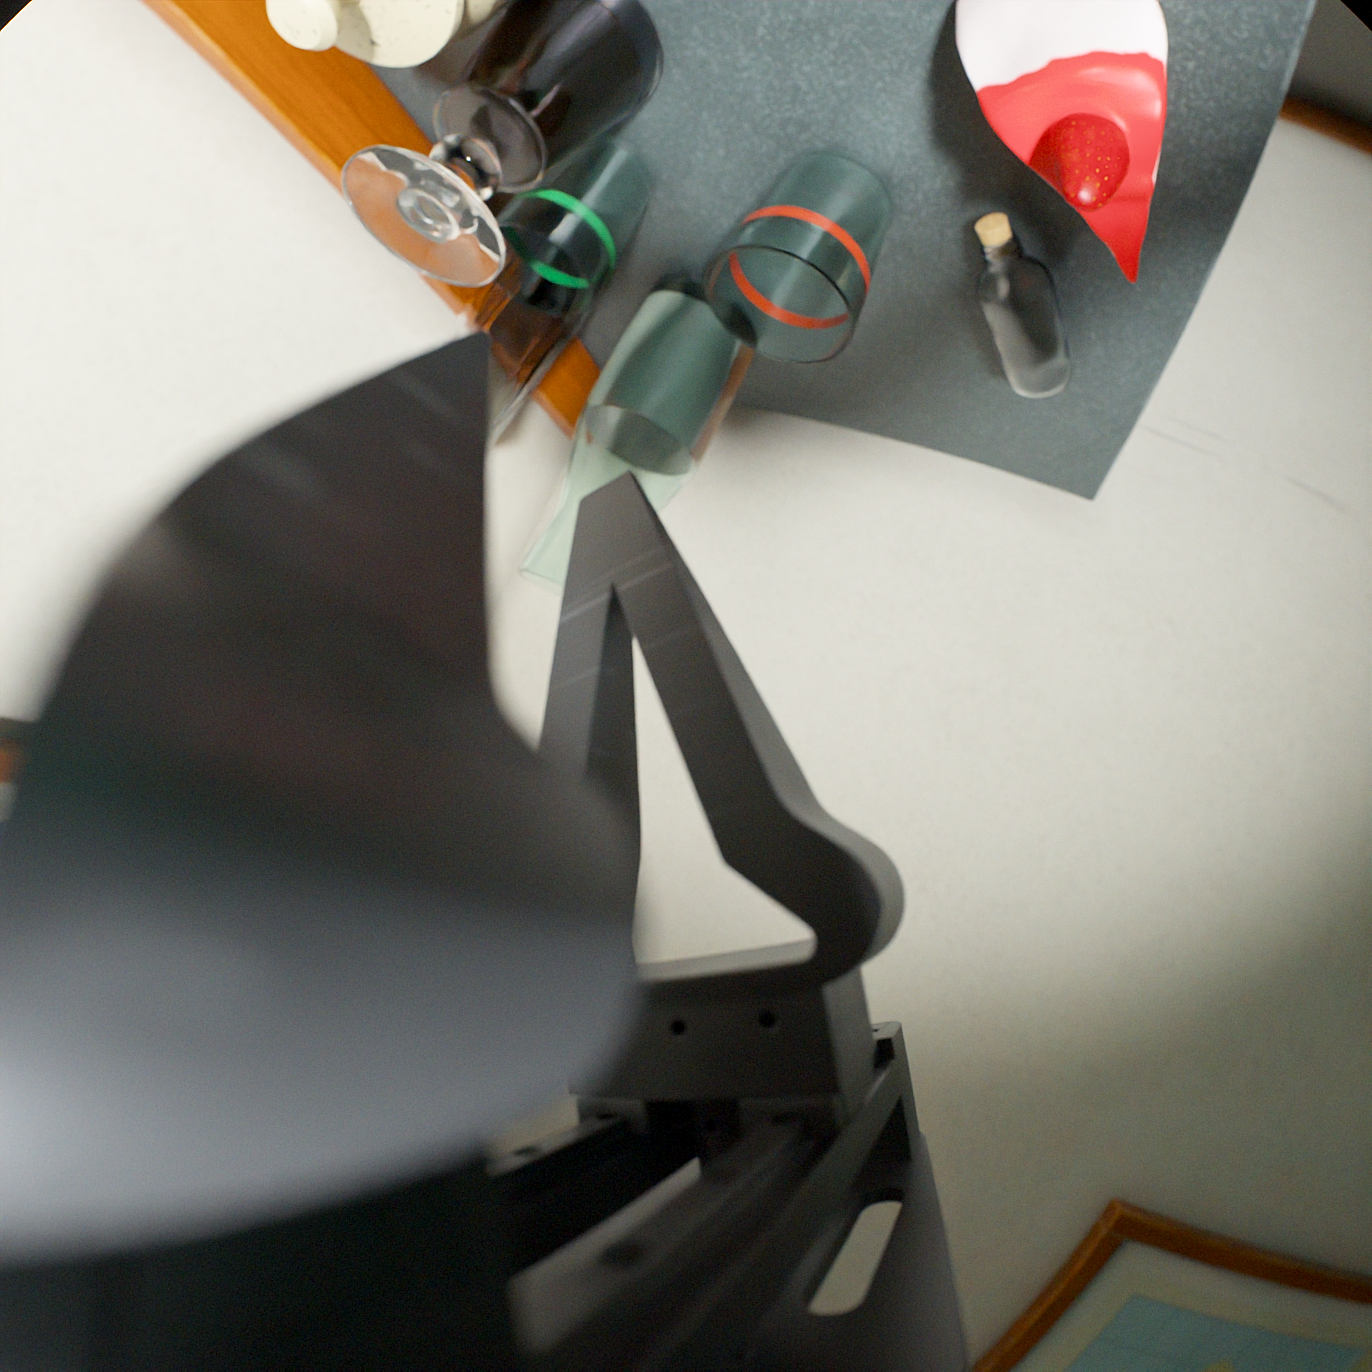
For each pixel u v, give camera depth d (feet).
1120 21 0.247
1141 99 0.284
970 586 1.359
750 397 1.498
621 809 0.280
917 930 1.263
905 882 1.295
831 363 1.208
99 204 0.501
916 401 1.197
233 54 0.471
